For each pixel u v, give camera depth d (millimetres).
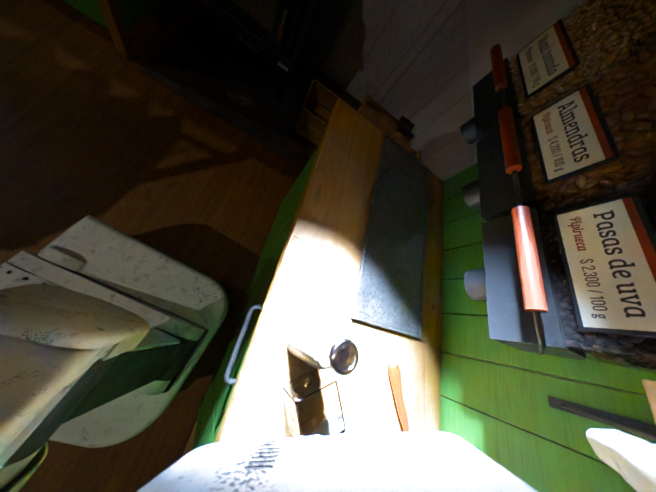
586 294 236
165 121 1151
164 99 1176
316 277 457
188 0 1317
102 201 941
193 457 54
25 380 165
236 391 341
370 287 524
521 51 446
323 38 1644
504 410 441
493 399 462
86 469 749
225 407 489
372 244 563
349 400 428
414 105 1372
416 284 614
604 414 338
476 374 506
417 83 1461
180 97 1223
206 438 536
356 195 580
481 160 428
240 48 1517
